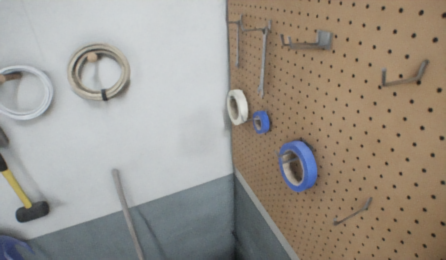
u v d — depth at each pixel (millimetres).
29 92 618
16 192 686
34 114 605
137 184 944
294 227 650
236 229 1346
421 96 258
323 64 406
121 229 1024
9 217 769
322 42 390
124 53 686
